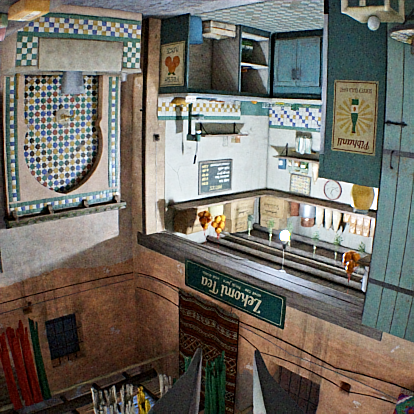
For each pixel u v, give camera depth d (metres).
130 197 4.803
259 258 4.810
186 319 4.282
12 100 3.480
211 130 5.058
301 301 3.289
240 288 3.752
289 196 5.519
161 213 4.797
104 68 3.702
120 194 4.701
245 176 5.645
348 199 5.079
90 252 4.572
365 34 2.662
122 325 5.070
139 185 4.667
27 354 3.383
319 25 4.165
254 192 5.743
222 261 3.958
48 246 4.186
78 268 4.501
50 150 3.983
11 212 3.713
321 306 3.156
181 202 4.962
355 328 2.960
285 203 5.512
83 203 4.239
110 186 4.454
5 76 3.376
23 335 3.379
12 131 3.553
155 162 4.593
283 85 4.810
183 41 3.989
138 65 3.961
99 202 4.403
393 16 1.993
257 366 0.247
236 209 5.314
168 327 4.708
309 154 5.380
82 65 3.537
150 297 4.863
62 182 4.154
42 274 4.183
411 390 2.668
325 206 5.050
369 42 2.655
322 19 3.862
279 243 5.369
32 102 3.728
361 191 3.176
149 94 4.345
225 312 3.841
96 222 4.552
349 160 2.956
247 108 5.412
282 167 5.551
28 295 4.104
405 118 2.323
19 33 3.045
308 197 5.503
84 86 4.085
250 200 5.464
